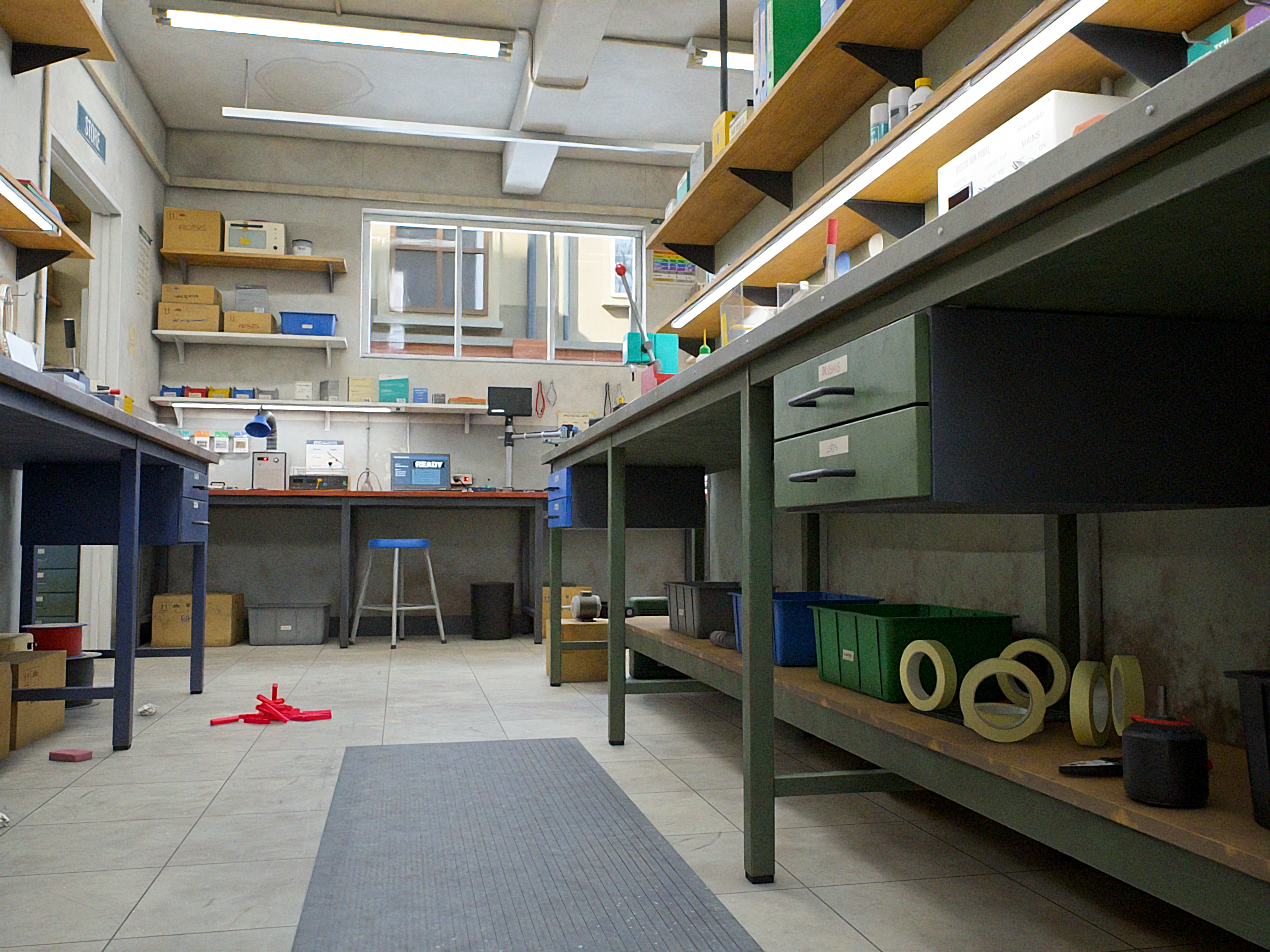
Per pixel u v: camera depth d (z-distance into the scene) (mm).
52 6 3366
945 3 2265
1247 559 1508
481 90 5437
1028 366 1145
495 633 5778
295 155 6064
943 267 1107
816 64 2555
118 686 2752
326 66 5161
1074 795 1234
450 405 5918
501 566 6172
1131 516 1749
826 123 2917
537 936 1444
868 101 2768
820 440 1369
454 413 6168
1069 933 1465
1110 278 1017
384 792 2268
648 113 5732
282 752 2718
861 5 2273
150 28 4776
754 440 1716
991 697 1909
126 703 2754
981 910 1556
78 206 5801
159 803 2192
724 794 2266
